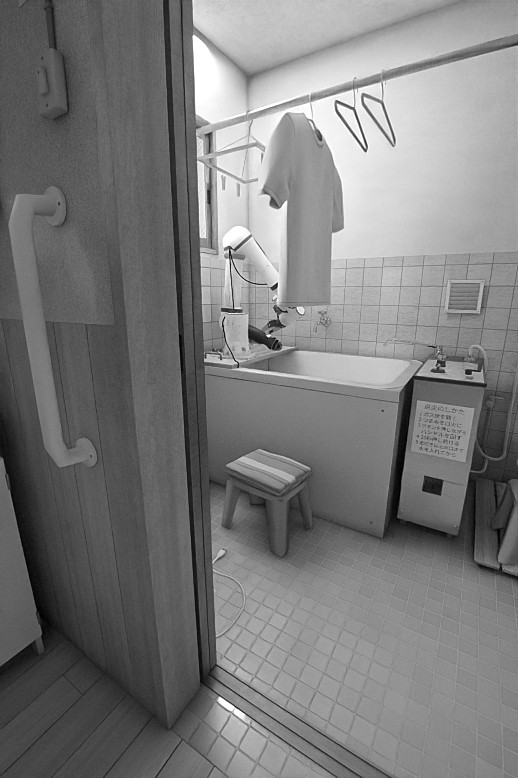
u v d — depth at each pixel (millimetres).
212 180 1868
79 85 481
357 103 1729
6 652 829
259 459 1449
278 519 1282
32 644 934
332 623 1029
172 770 694
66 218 559
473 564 1254
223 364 1626
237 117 1481
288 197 1199
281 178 1154
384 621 1034
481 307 1650
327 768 695
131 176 499
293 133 1177
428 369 1407
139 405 572
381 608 1078
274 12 1516
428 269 1732
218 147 1861
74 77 483
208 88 1736
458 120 1534
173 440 653
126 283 518
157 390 601
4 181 632
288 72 1866
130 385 555
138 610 717
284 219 1254
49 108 495
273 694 839
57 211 551
